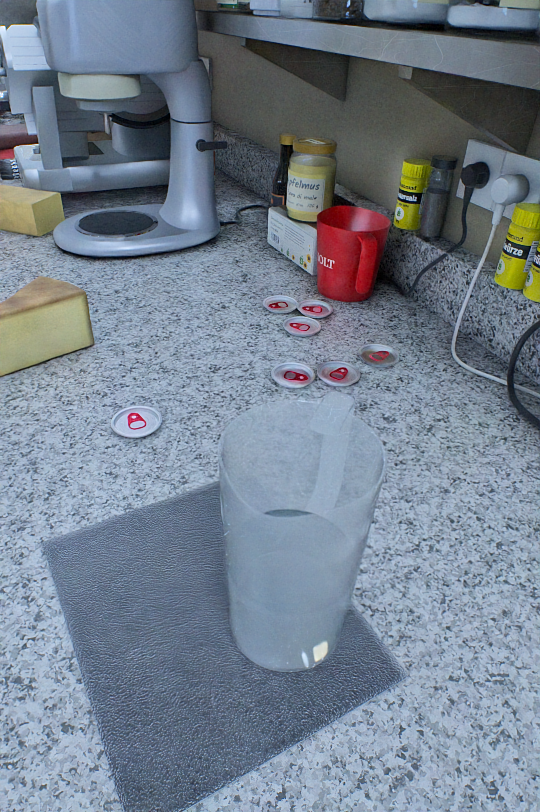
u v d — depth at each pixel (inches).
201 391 28.38
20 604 18.19
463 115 26.60
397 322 35.32
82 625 17.56
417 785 14.36
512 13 18.58
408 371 30.68
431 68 20.29
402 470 24.17
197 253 43.39
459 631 18.02
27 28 47.89
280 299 37.13
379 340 33.35
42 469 23.35
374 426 26.59
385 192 40.90
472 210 33.75
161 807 13.66
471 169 31.27
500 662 17.20
